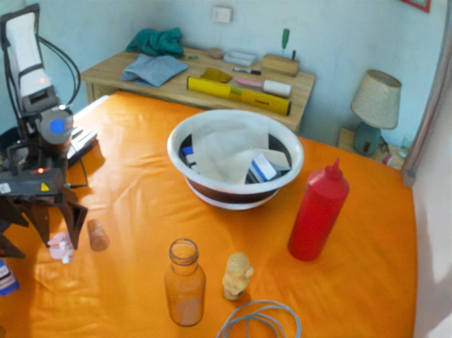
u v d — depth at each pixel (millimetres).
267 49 1450
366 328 482
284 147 799
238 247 643
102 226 661
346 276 585
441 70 617
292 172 659
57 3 1744
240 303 539
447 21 540
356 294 548
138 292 543
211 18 1463
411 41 1092
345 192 507
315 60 1380
